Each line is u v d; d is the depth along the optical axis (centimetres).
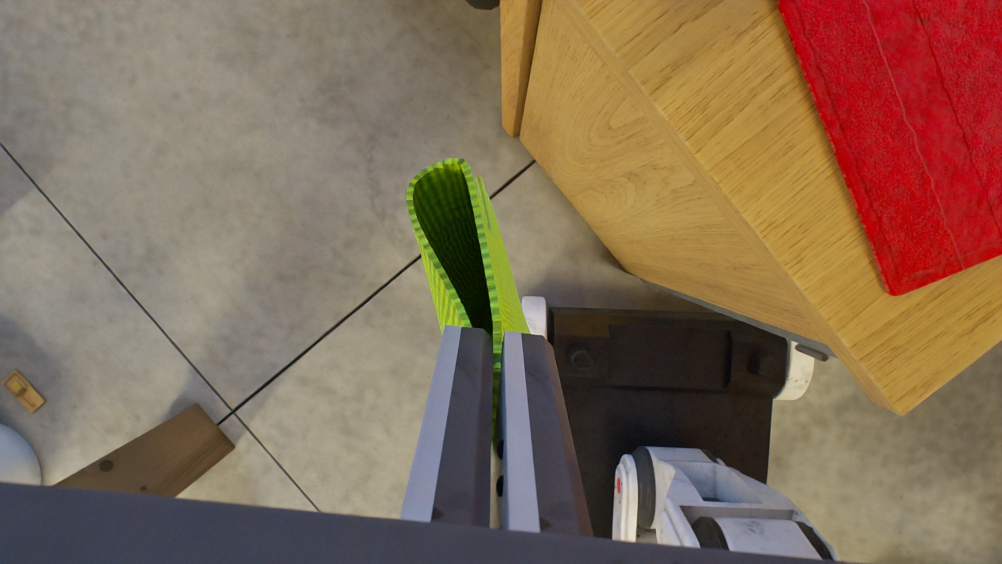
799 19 41.9
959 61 42.0
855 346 44.2
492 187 132.9
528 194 133.0
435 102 131.7
